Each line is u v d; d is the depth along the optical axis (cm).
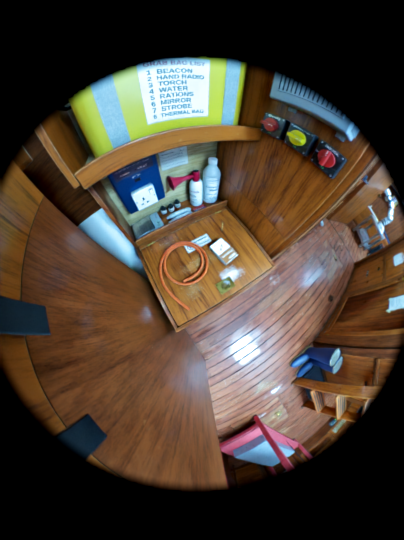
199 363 61.3
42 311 5.1
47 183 18.9
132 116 10.7
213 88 8.3
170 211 61.4
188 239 57.4
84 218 45.3
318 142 10.6
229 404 69.6
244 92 10.8
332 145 8.1
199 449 9.1
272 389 71.4
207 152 41.9
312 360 69.6
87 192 36.2
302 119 8.6
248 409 66.6
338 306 86.7
